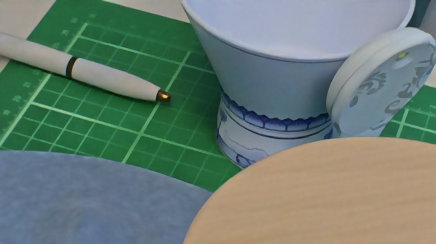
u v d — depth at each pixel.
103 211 0.486
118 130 0.536
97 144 0.528
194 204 0.504
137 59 0.574
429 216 0.298
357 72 0.452
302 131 0.509
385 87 0.468
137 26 0.593
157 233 0.490
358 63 0.452
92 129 0.535
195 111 0.550
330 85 0.467
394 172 0.309
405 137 0.551
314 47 0.538
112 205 0.496
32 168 0.511
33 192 0.500
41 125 0.533
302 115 0.500
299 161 0.309
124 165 0.518
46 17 0.591
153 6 0.611
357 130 0.490
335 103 0.465
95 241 0.471
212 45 0.476
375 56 0.447
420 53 0.458
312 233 0.290
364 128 0.491
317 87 0.480
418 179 0.308
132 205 0.500
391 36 0.451
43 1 0.606
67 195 0.500
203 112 0.550
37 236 0.481
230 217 0.292
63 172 0.511
